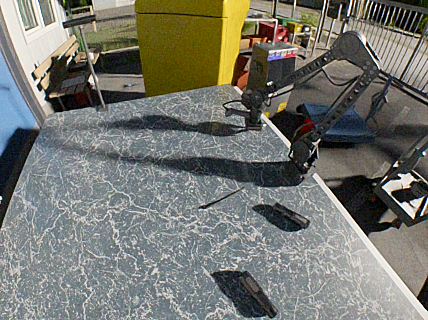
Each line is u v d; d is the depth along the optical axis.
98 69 3.255
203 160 0.685
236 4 1.093
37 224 0.417
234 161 0.666
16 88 1.334
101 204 0.522
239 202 0.513
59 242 0.381
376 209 0.727
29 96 1.445
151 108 1.003
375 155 1.124
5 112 1.127
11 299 0.200
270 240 0.382
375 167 1.020
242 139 0.764
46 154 0.702
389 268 0.190
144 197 0.553
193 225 0.461
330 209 0.409
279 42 1.639
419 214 0.458
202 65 1.230
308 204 0.451
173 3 1.127
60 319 0.196
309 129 1.443
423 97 1.712
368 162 1.090
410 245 0.434
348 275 0.223
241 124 0.849
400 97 1.831
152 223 0.471
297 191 0.504
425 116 1.331
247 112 0.751
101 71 3.163
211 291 0.285
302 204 0.457
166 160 0.695
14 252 0.313
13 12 1.200
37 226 0.411
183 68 1.350
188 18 1.117
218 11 0.971
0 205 0.484
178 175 0.631
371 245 0.260
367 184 0.921
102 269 0.333
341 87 2.278
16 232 0.371
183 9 1.105
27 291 0.231
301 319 0.180
